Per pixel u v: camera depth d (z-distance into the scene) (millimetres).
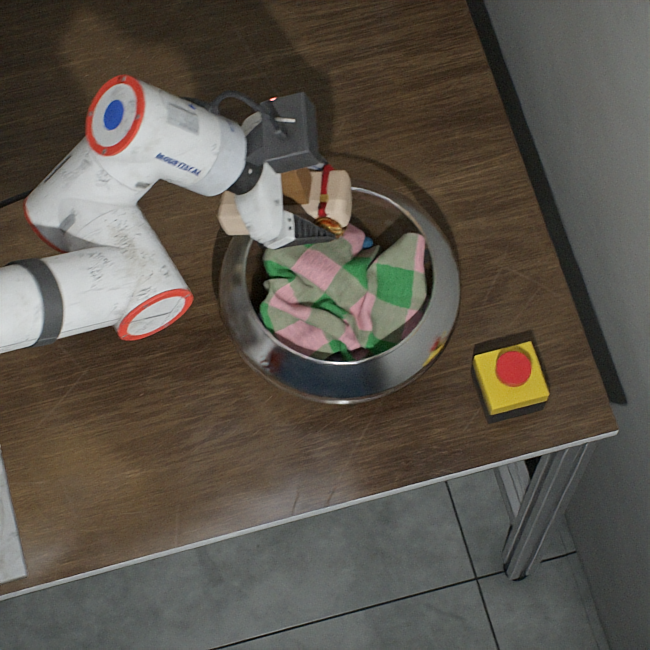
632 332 2163
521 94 2408
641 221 2016
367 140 2214
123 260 1689
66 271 1648
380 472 2055
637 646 2543
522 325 2124
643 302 2087
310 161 1735
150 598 2752
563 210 2340
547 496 2319
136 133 1665
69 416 2078
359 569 2770
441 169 2200
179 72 2248
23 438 2068
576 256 2333
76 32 2268
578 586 2759
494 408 2029
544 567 2774
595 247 2232
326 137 2215
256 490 2046
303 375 1998
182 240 2162
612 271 2183
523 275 2148
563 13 2119
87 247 1714
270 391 2091
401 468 2057
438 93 2239
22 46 2260
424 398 2089
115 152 1675
